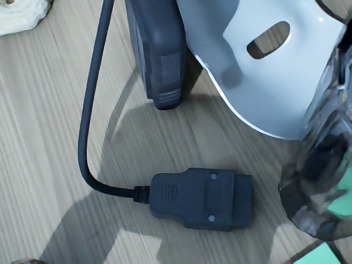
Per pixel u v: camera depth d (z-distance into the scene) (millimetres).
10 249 437
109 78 475
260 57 479
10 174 453
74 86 473
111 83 474
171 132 462
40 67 478
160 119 465
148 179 451
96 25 488
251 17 468
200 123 464
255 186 450
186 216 423
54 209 445
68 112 467
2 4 484
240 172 453
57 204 446
